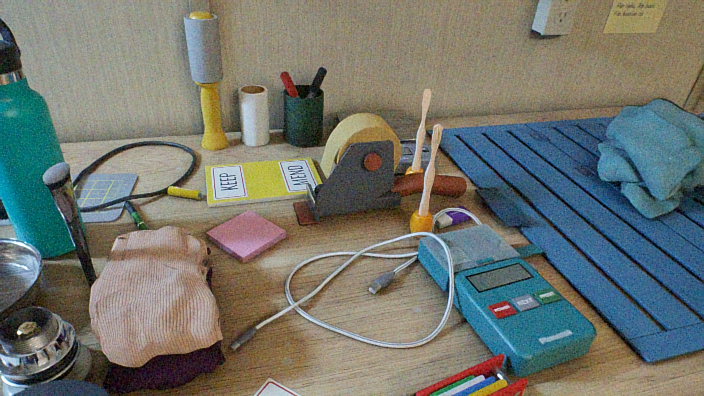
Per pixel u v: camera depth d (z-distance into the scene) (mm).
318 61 893
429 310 545
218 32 750
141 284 481
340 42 885
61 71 779
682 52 1135
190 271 502
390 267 604
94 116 833
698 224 732
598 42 1050
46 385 384
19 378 391
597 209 737
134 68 808
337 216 692
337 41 882
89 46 770
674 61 1144
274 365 469
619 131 788
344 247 633
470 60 984
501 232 683
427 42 934
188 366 435
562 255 634
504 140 931
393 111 941
